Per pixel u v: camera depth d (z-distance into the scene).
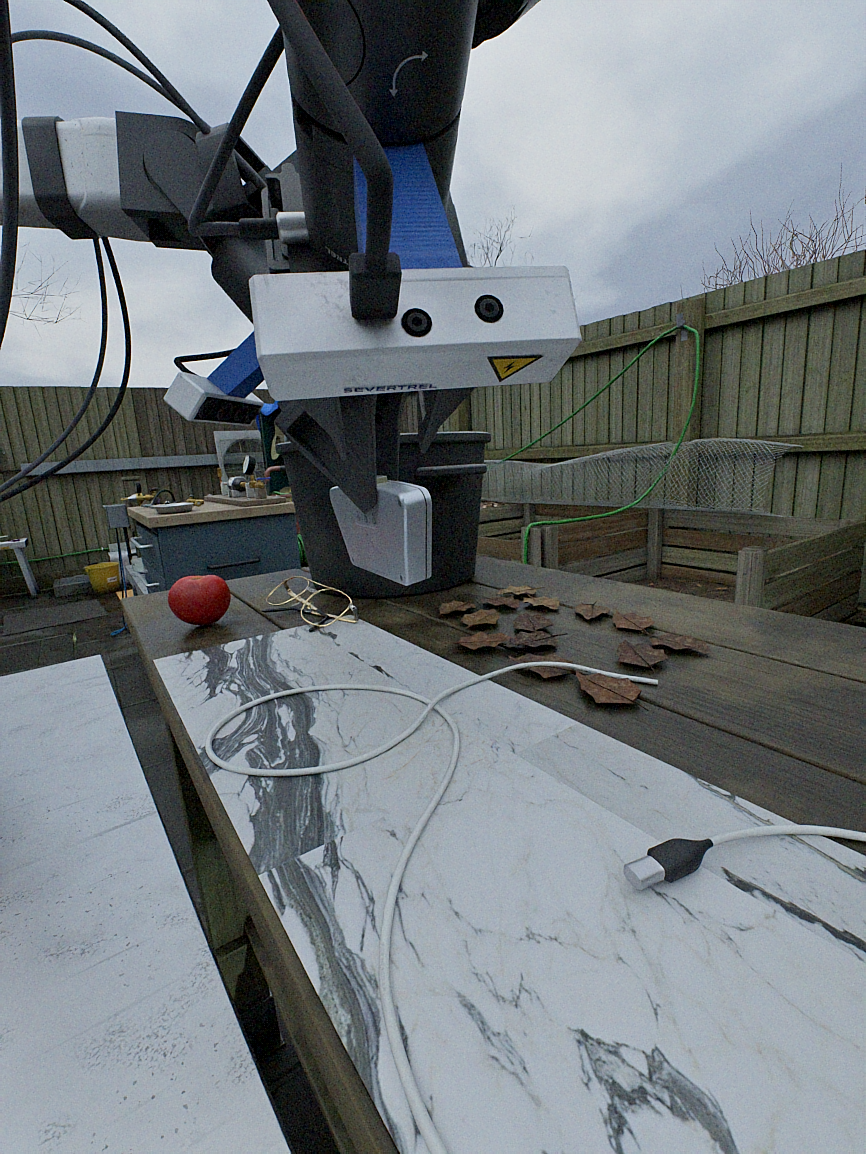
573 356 3.406
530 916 0.198
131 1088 0.187
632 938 0.186
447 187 0.191
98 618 3.687
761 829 0.227
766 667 0.405
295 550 1.674
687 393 2.725
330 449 0.367
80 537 4.885
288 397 0.156
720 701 0.356
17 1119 0.177
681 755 0.297
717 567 2.723
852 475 2.320
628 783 0.274
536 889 0.210
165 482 5.228
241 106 0.179
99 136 0.322
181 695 0.413
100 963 0.238
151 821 0.337
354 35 0.133
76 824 0.337
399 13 0.129
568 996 0.167
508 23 0.172
